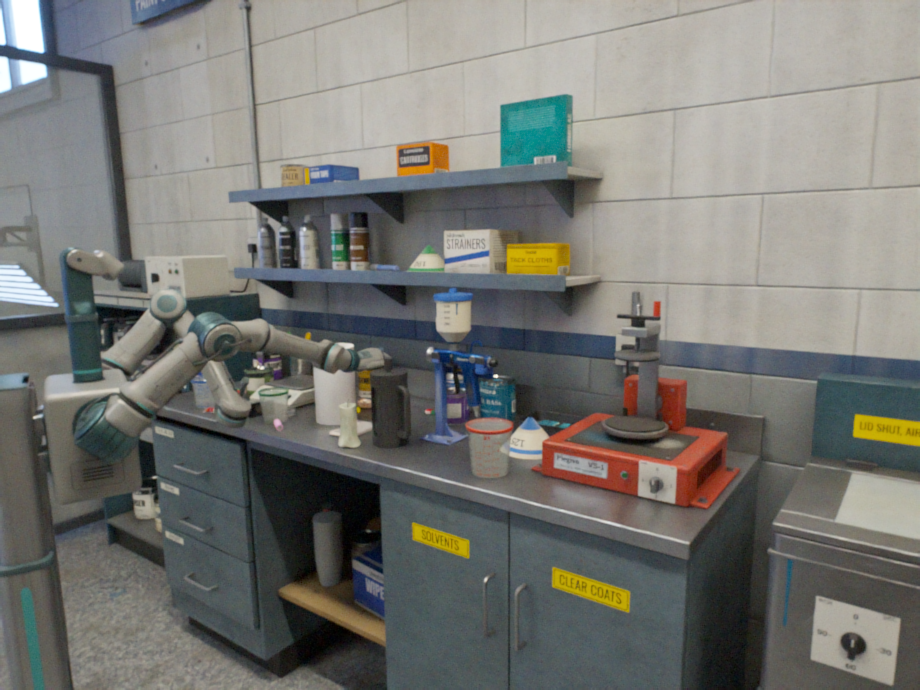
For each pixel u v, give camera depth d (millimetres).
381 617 1967
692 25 1601
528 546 1404
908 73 1364
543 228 1925
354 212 2196
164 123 2999
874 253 1446
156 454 2310
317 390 1966
